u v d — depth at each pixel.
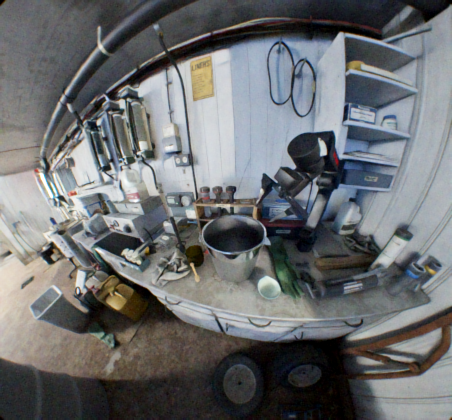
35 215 1.285
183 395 0.361
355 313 0.206
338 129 0.317
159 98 0.561
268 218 0.579
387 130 0.234
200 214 0.621
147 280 0.386
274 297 0.297
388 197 0.357
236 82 0.461
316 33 0.236
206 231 0.395
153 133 0.686
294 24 0.228
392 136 0.256
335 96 0.285
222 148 0.655
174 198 0.683
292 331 0.418
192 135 0.650
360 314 0.198
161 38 0.242
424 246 0.182
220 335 0.753
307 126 0.491
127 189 0.696
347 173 0.368
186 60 0.427
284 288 0.329
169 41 0.344
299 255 0.465
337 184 0.328
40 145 0.675
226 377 0.437
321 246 0.469
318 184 0.383
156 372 0.466
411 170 0.235
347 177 0.374
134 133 0.625
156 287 0.361
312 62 0.324
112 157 0.859
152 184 0.902
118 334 0.650
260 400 0.295
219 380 0.409
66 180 1.477
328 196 0.359
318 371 0.342
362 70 0.173
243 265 0.309
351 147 0.462
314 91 0.349
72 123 0.668
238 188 0.758
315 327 0.353
